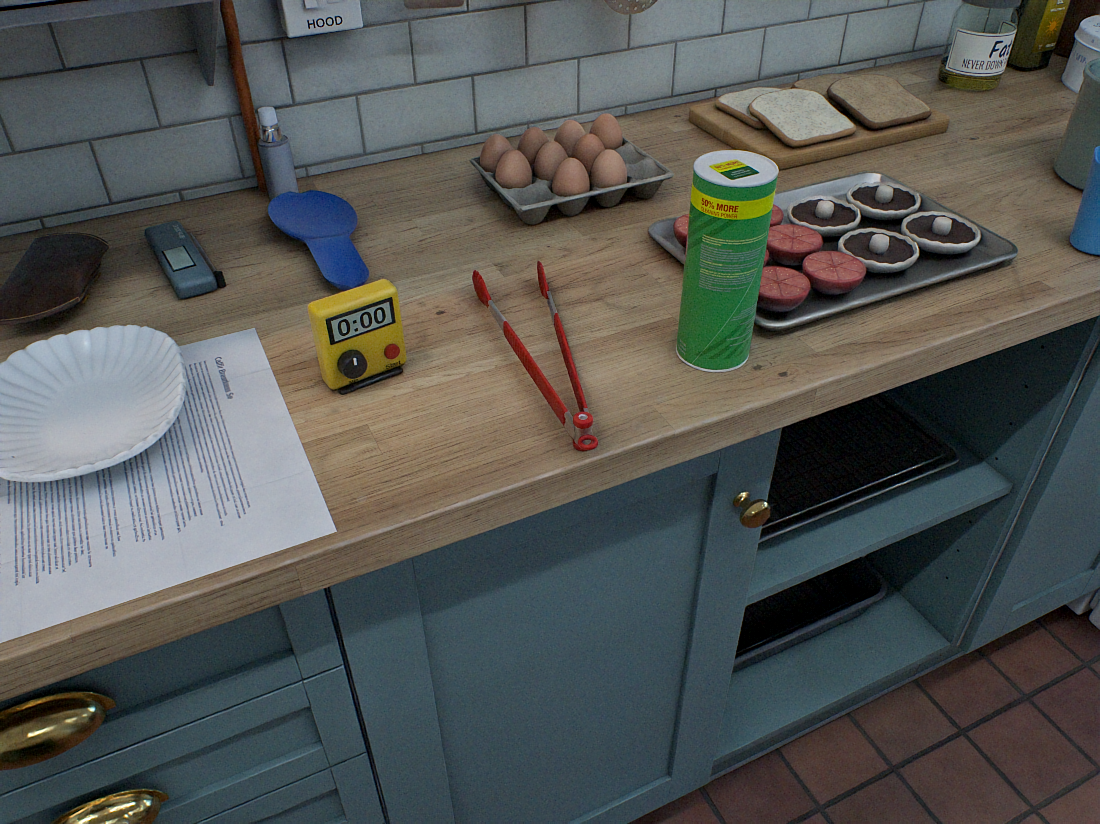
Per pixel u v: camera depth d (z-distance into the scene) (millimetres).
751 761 1472
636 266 935
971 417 1271
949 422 1313
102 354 786
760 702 1368
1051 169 1114
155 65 970
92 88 956
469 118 1167
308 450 713
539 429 730
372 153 1136
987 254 945
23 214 997
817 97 1182
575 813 1165
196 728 737
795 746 1492
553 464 697
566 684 970
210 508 662
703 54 1268
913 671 1570
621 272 925
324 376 761
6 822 703
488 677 896
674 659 1044
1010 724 1518
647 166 1063
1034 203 1041
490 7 1095
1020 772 1451
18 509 663
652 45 1224
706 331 764
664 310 868
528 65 1161
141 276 929
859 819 1394
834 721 1527
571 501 782
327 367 748
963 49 1299
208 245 980
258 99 1038
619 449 710
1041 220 1007
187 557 625
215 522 651
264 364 804
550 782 1084
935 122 1188
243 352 819
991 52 1287
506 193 995
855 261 880
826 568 1132
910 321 849
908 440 1305
